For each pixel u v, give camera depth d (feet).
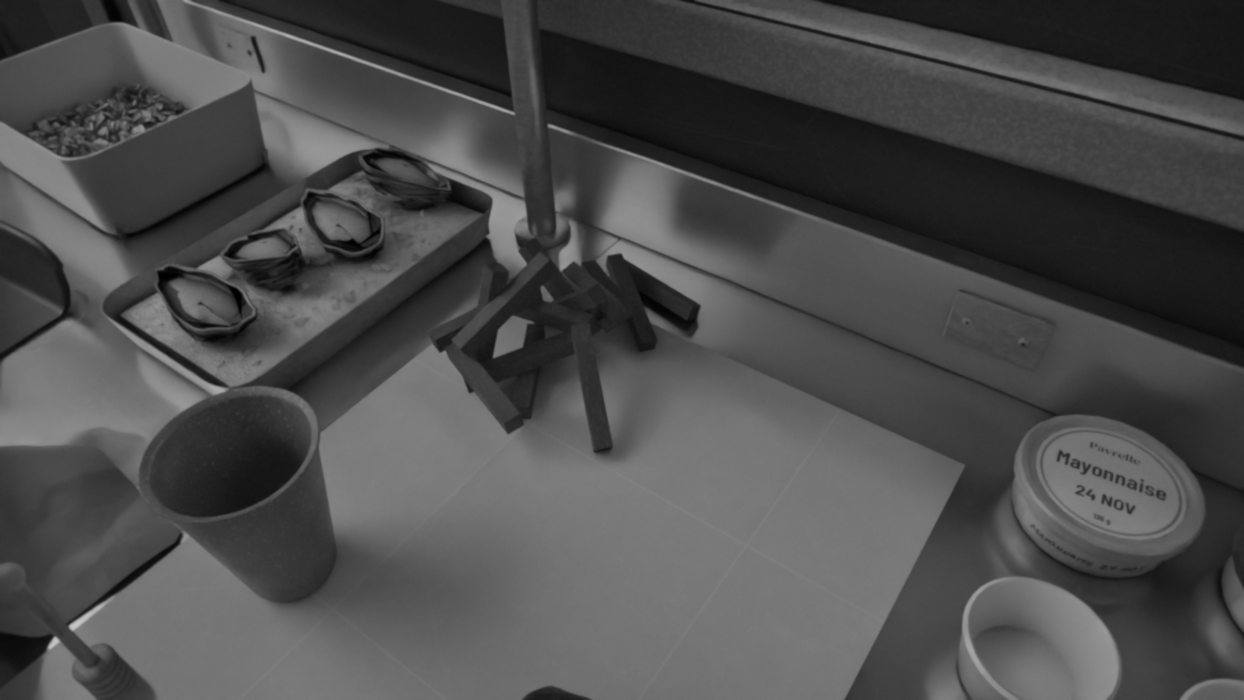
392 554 1.538
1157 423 1.622
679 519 1.582
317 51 2.592
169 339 1.887
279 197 2.257
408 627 1.430
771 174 1.932
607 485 1.644
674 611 1.442
